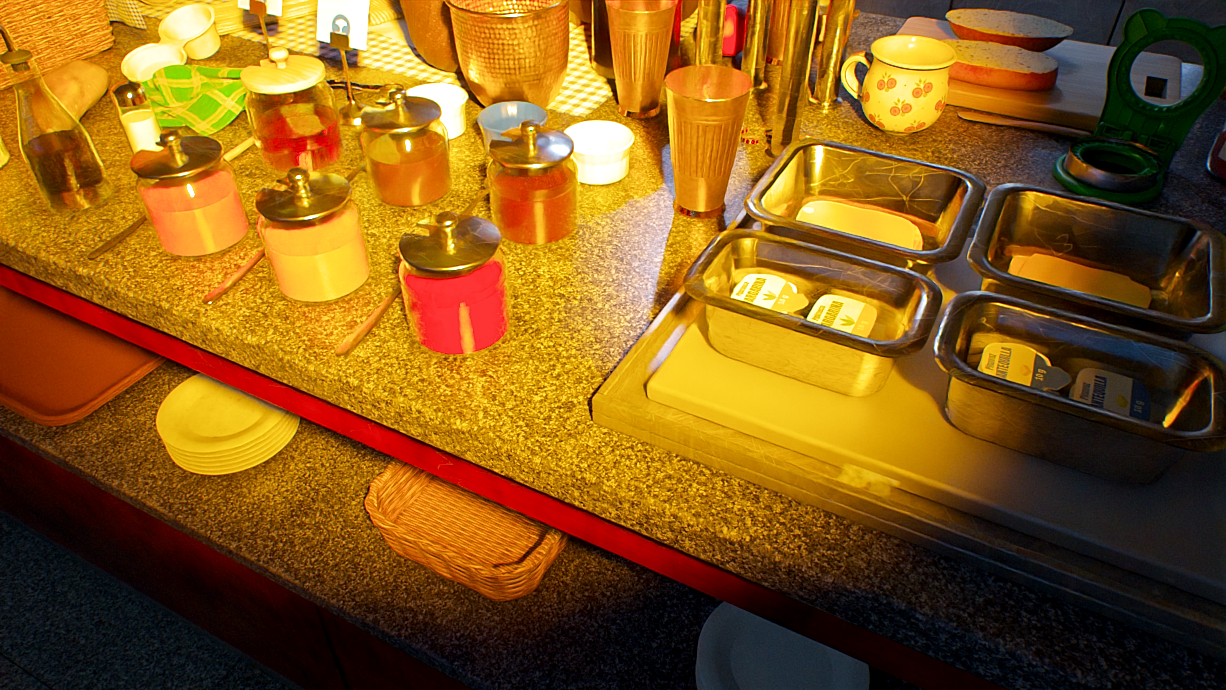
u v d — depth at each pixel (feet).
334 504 3.640
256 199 2.381
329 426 2.640
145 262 2.662
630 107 3.414
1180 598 1.680
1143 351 1.868
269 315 2.452
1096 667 1.611
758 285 2.136
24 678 4.653
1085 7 6.946
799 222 2.240
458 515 3.563
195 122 3.366
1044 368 1.891
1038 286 2.017
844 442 1.924
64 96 3.298
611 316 2.443
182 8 3.899
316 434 3.959
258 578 3.814
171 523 3.639
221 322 2.428
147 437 3.949
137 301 2.553
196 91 3.545
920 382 2.077
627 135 3.061
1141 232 2.279
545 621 3.205
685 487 1.953
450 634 3.165
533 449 2.046
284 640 4.156
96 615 4.949
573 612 3.234
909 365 2.126
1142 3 6.749
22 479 4.738
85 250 2.715
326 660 3.961
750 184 3.024
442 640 3.146
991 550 1.732
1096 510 1.773
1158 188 2.935
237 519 3.581
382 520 3.261
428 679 3.528
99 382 4.175
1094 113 3.305
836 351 1.940
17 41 3.641
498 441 2.073
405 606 3.257
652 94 3.378
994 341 2.015
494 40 3.131
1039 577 1.715
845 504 1.856
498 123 3.252
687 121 2.605
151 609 4.977
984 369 1.890
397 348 2.337
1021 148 3.226
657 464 2.007
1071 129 3.282
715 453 1.961
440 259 2.143
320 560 3.420
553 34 3.191
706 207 2.822
